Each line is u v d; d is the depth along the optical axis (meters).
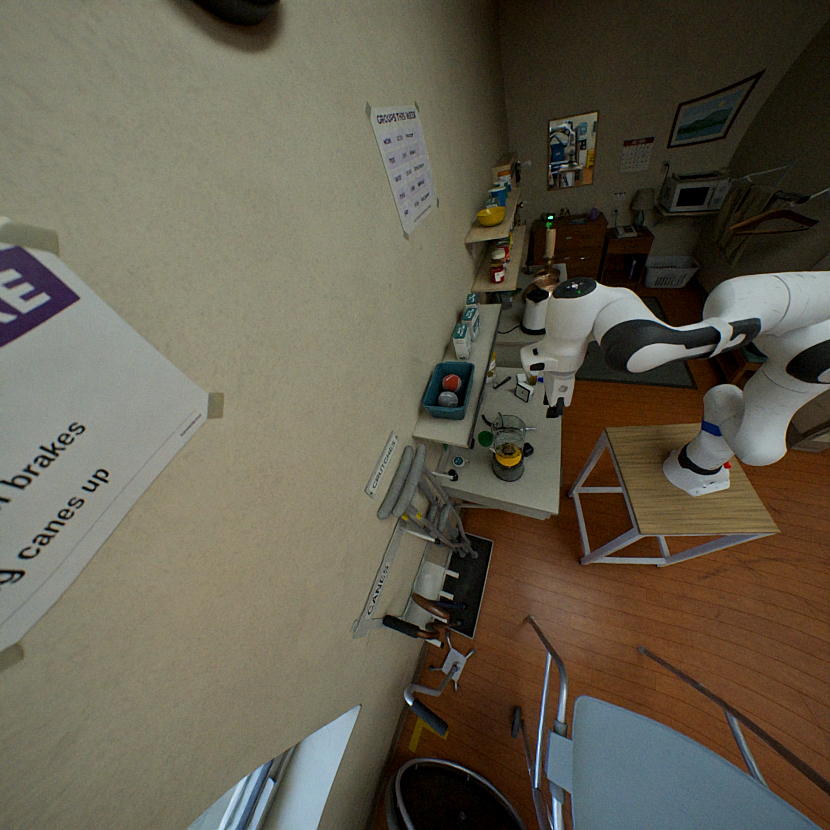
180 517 0.258
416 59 0.588
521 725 0.913
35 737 0.162
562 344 0.463
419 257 0.734
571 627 1.164
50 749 0.169
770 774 0.726
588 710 0.515
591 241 2.518
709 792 0.403
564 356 0.476
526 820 0.783
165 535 0.244
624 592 1.179
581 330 0.426
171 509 0.249
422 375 0.842
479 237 1.098
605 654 1.043
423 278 0.773
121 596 0.206
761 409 0.469
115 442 0.203
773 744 0.466
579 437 1.828
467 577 1.443
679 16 1.429
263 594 0.362
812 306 0.290
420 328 0.790
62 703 0.170
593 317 0.415
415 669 1.175
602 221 2.377
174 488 0.252
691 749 0.429
